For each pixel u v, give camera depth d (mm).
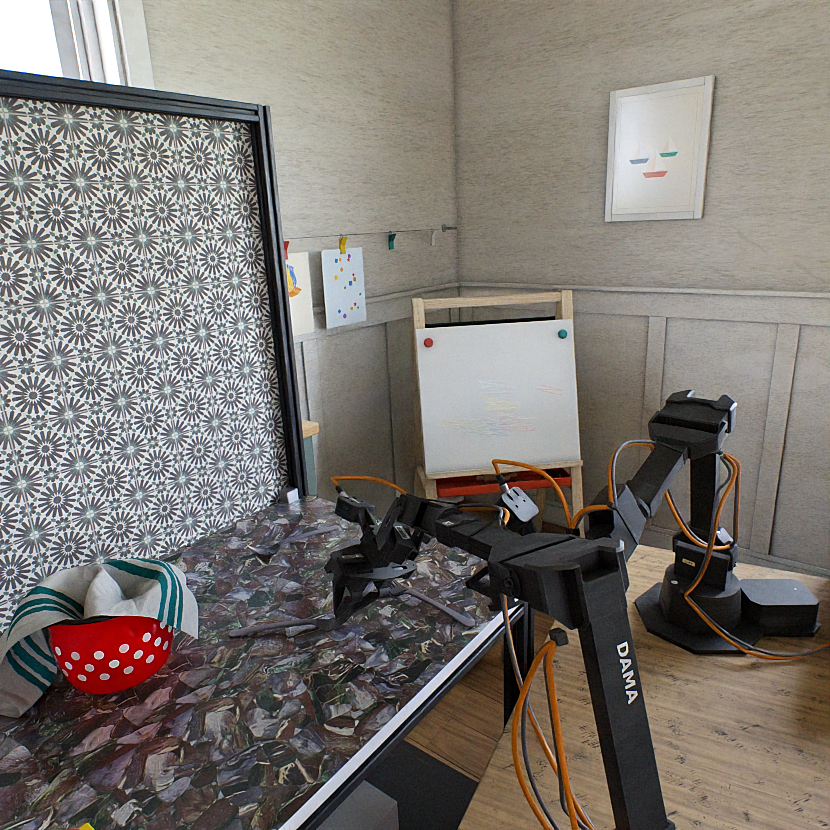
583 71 2270
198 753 720
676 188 2164
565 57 2296
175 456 1149
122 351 1041
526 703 573
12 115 867
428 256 2636
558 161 2412
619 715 530
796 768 828
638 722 538
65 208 939
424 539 859
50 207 922
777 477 2214
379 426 2549
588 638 532
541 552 597
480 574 865
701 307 2222
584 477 2697
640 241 2302
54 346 955
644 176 2218
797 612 1083
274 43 1889
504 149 2534
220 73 1765
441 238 2689
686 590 1059
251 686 821
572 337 2188
